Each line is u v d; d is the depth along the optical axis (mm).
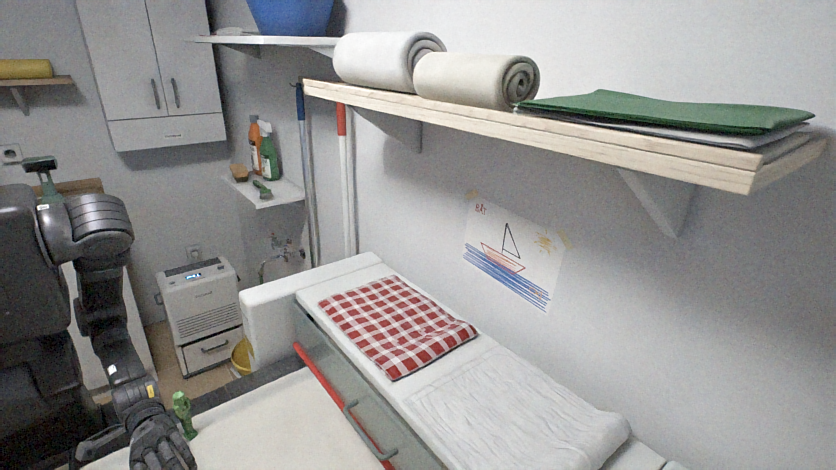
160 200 2385
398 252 1236
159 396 813
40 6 1846
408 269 1213
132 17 1840
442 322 944
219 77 2316
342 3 1170
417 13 938
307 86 922
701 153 353
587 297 754
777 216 513
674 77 566
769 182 361
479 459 632
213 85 2119
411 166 1087
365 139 1238
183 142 2117
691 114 436
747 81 506
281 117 1724
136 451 675
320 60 1347
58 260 730
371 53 806
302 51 1434
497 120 519
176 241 2509
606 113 431
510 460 632
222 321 2171
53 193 1754
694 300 611
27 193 736
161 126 2037
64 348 820
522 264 859
